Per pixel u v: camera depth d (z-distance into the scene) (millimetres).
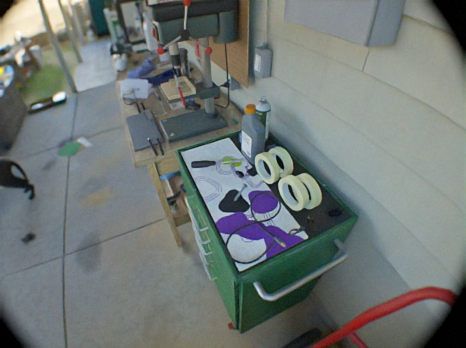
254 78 1159
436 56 414
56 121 3234
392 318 750
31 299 1438
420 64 453
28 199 2138
